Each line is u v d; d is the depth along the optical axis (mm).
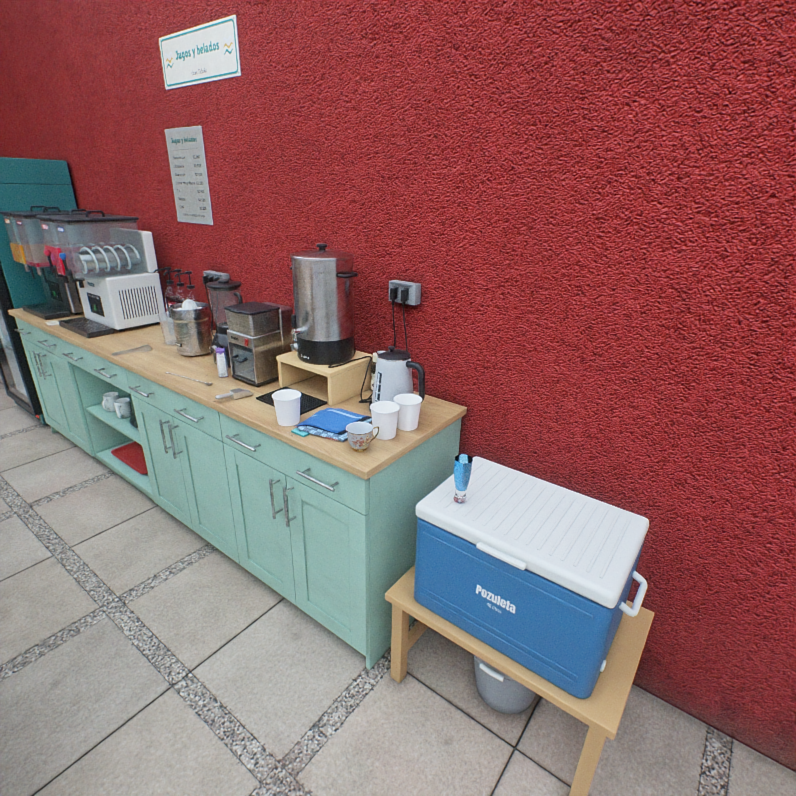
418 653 1851
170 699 1658
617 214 1319
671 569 1533
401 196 1719
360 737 1560
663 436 1424
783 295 1155
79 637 1876
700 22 1095
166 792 1400
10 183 2966
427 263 1738
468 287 1667
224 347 2113
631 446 1491
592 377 1500
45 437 3353
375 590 1656
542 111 1354
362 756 1507
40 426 3506
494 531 1306
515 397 1687
